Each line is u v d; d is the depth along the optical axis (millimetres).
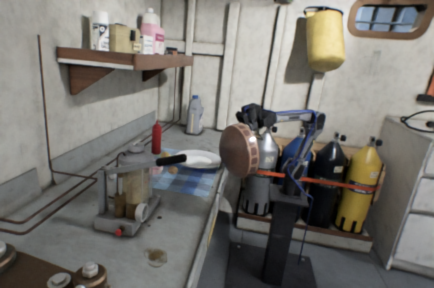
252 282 1503
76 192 1123
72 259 775
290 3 1893
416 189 1523
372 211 1968
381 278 1631
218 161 1520
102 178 866
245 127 934
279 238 1414
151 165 832
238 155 909
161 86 2240
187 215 1028
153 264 784
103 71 1141
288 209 1360
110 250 823
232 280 1505
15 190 972
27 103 980
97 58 1054
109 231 896
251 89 2104
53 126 1126
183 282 732
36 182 1066
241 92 2125
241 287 1464
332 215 2071
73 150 1269
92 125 1397
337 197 1895
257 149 901
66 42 1131
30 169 1036
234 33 1967
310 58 1729
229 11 1935
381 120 1985
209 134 2089
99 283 507
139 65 1061
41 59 971
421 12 1801
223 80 2072
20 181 990
